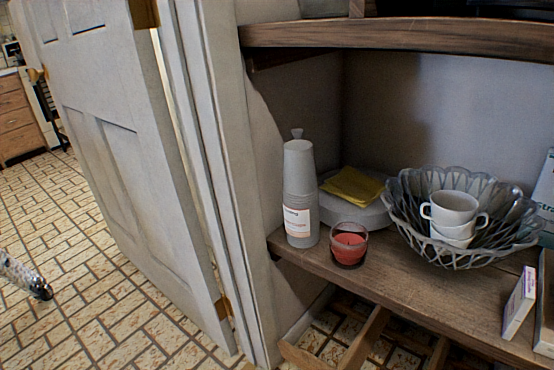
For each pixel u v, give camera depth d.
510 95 0.572
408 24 0.320
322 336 1.039
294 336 0.993
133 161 0.736
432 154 0.737
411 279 0.573
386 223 0.690
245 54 0.504
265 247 0.700
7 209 1.972
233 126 0.522
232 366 0.964
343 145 0.895
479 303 0.509
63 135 2.686
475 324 0.474
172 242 0.832
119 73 0.562
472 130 0.652
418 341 0.947
